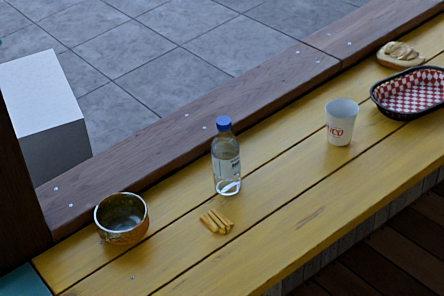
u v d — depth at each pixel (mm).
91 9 4362
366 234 2432
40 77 2225
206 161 1593
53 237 1445
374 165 1477
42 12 4464
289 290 2296
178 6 4169
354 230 2357
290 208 1421
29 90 2173
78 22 4248
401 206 2485
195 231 1419
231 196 1483
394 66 1732
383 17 1870
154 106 3356
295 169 1514
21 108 2096
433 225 2429
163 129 1647
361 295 2250
